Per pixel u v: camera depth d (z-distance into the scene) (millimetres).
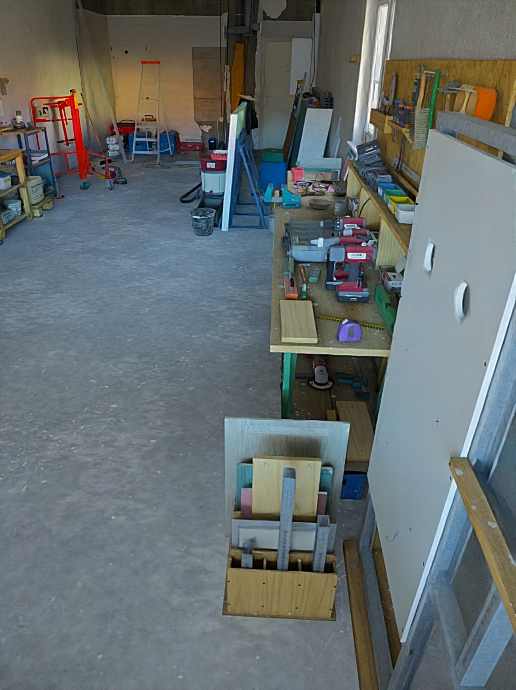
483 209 864
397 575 1306
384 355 1663
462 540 1041
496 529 777
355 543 1952
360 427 2228
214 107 10310
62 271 4462
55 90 7526
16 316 3683
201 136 10614
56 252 4889
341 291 1949
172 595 1793
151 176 8056
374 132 3781
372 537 1871
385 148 2841
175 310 3816
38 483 2251
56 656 1590
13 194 5983
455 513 974
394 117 2487
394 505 1374
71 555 1927
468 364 907
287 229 2659
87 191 7111
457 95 1566
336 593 1812
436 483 1047
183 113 10397
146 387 2927
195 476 2314
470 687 897
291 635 1673
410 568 1196
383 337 1727
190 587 1823
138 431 2583
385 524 1463
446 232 1049
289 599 1665
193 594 1799
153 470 2342
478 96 1371
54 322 3611
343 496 2191
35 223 5727
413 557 1178
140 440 2523
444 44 1999
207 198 6241
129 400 2813
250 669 1573
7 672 1540
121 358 3200
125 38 9738
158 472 2331
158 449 2468
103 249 4983
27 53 6599
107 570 1875
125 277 4363
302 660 1601
